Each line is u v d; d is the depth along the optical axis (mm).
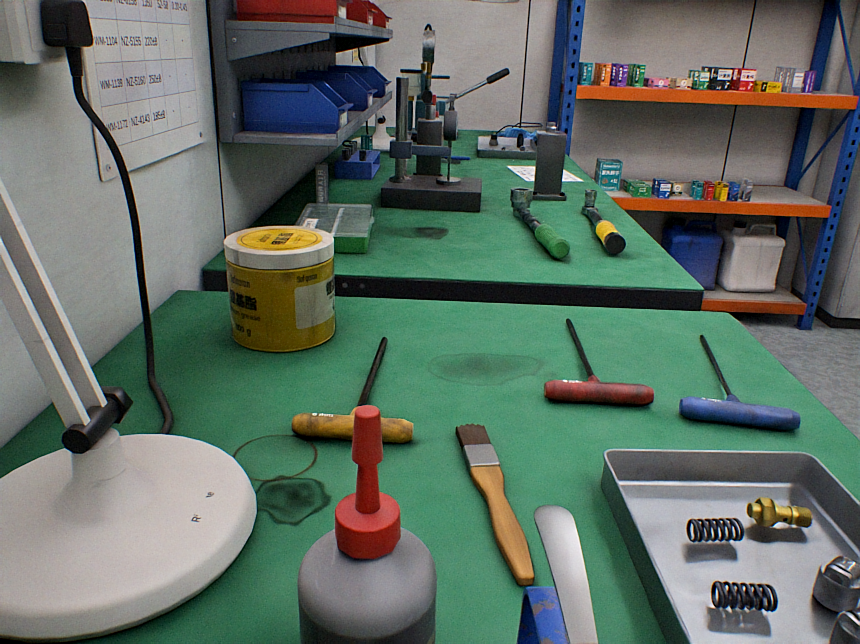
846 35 3001
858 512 461
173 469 474
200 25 944
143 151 775
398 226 1238
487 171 1809
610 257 1097
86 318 674
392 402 633
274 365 697
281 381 665
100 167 683
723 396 665
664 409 637
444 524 474
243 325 723
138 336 752
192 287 957
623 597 416
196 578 397
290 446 559
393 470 532
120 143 720
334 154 1995
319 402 629
